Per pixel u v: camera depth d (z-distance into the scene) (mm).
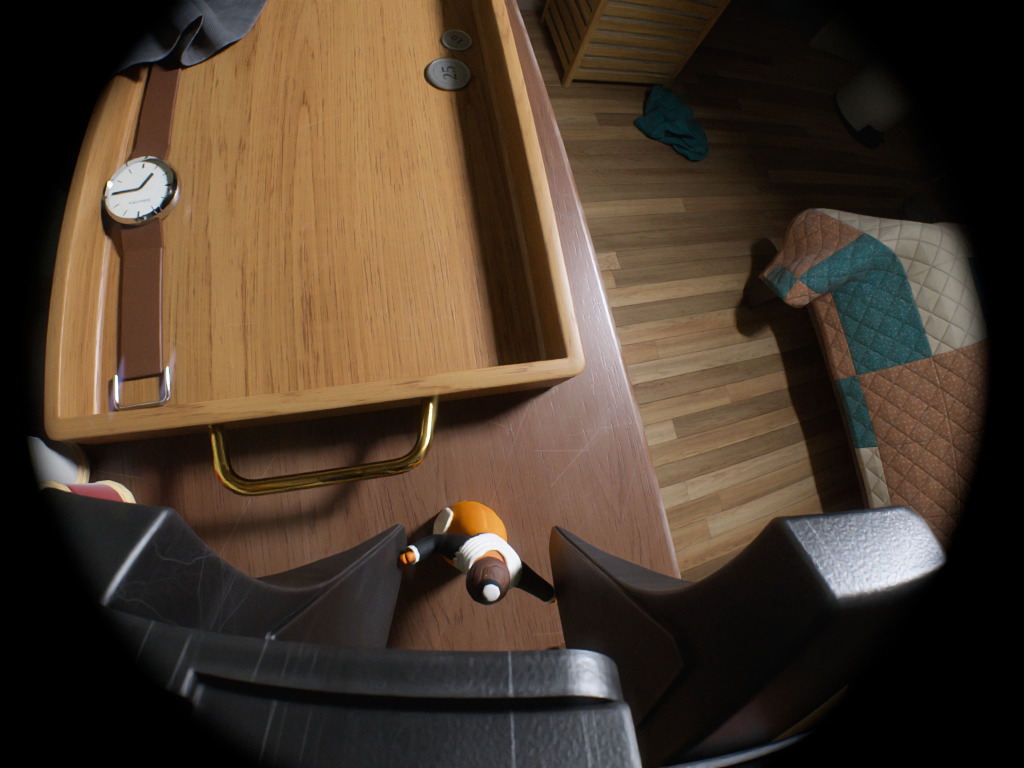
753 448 1208
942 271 781
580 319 212
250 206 183
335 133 200
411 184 203
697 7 1121
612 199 1305
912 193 1771
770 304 1352
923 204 1687
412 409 184
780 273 1115
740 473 1180
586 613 98
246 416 141
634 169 1355
